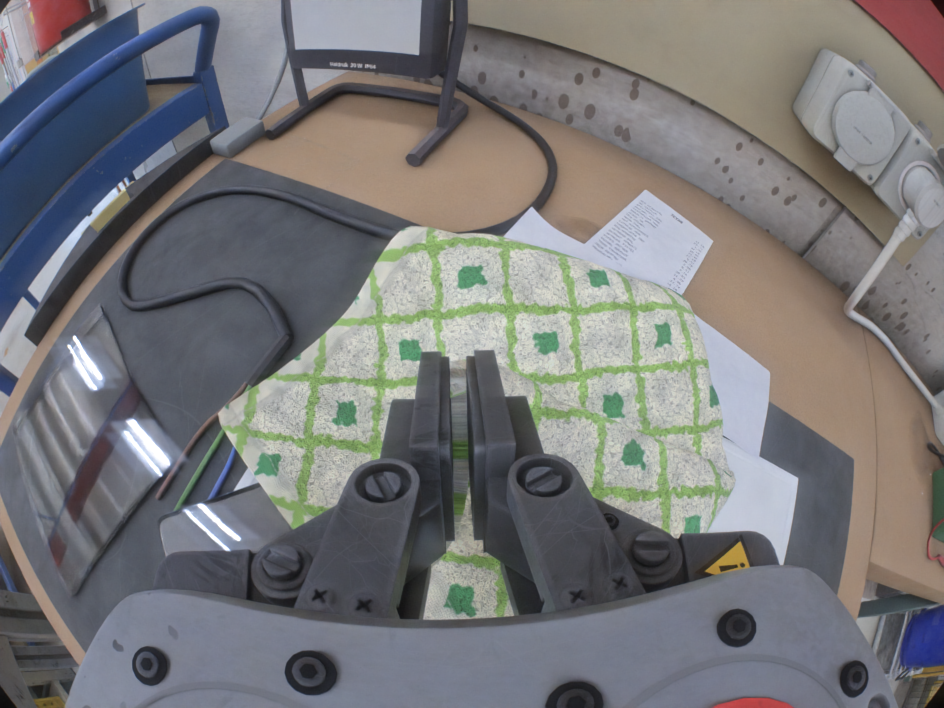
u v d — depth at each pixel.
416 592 0.062
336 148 0.264
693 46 0.188
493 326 0.159
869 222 0.190
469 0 0.233
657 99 0.253
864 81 0.093
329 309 0.189
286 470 0.136
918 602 0.194
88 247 0.181
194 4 0.295
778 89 0.172
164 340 0.170
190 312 0.180
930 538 0.122
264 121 0.288
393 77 0.347
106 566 0.105
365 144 0.268
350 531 0.050
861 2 0.063
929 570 0.113
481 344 0.159
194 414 0.154
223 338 0.175
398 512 0.054
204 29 0.257
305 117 0.291
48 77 0.136
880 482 0.164
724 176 0.273
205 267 0.196
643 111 0.269
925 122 0.087
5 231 0.180
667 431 0.160
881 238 0.188
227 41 0.354
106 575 0.103
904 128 0.090
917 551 0.128
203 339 0.173
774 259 0.261
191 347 0.170
